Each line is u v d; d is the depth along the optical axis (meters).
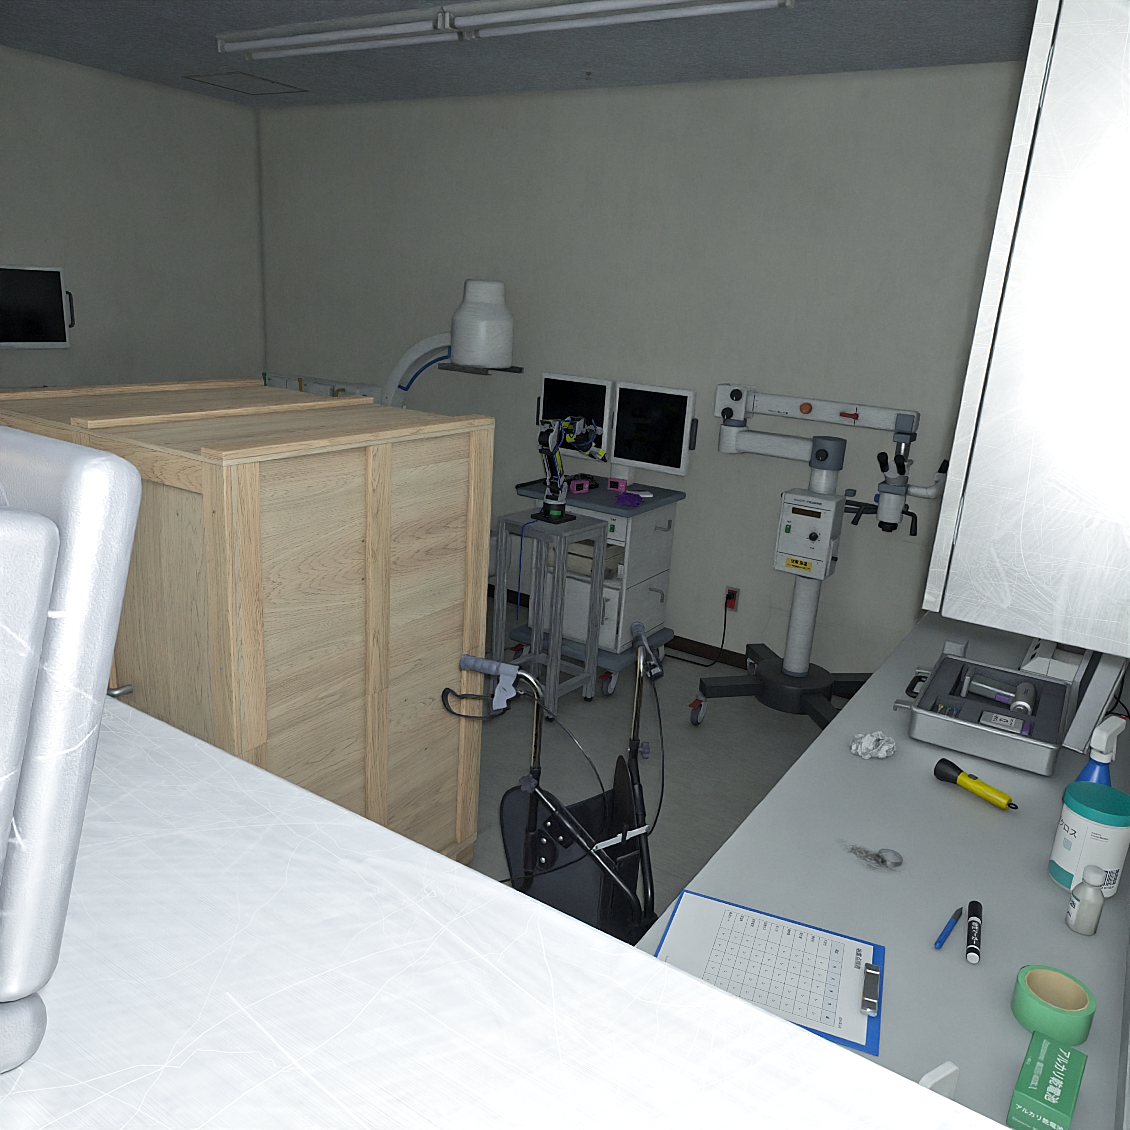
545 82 4.390
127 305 5.227
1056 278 0.853
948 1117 0.152
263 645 2.026
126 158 5.050
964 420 0.923
